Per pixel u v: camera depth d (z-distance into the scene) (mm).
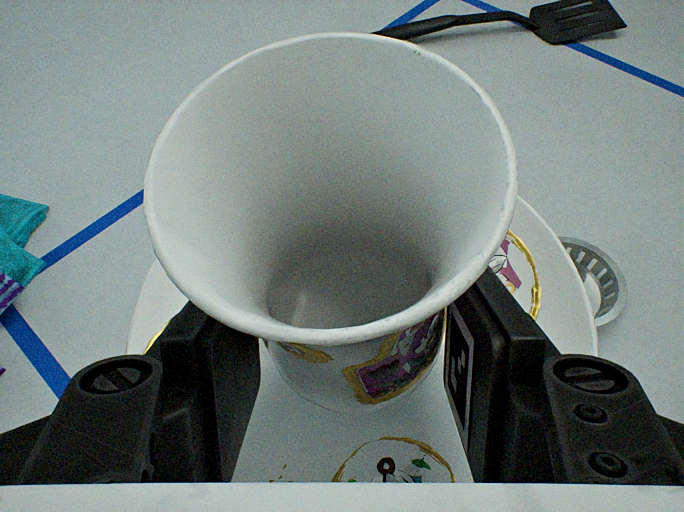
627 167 499
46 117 566
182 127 79
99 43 639
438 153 88
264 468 125
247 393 106
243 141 90
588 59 591
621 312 414
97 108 571
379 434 127
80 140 544
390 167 100
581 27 625
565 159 507
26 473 53
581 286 132
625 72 576
